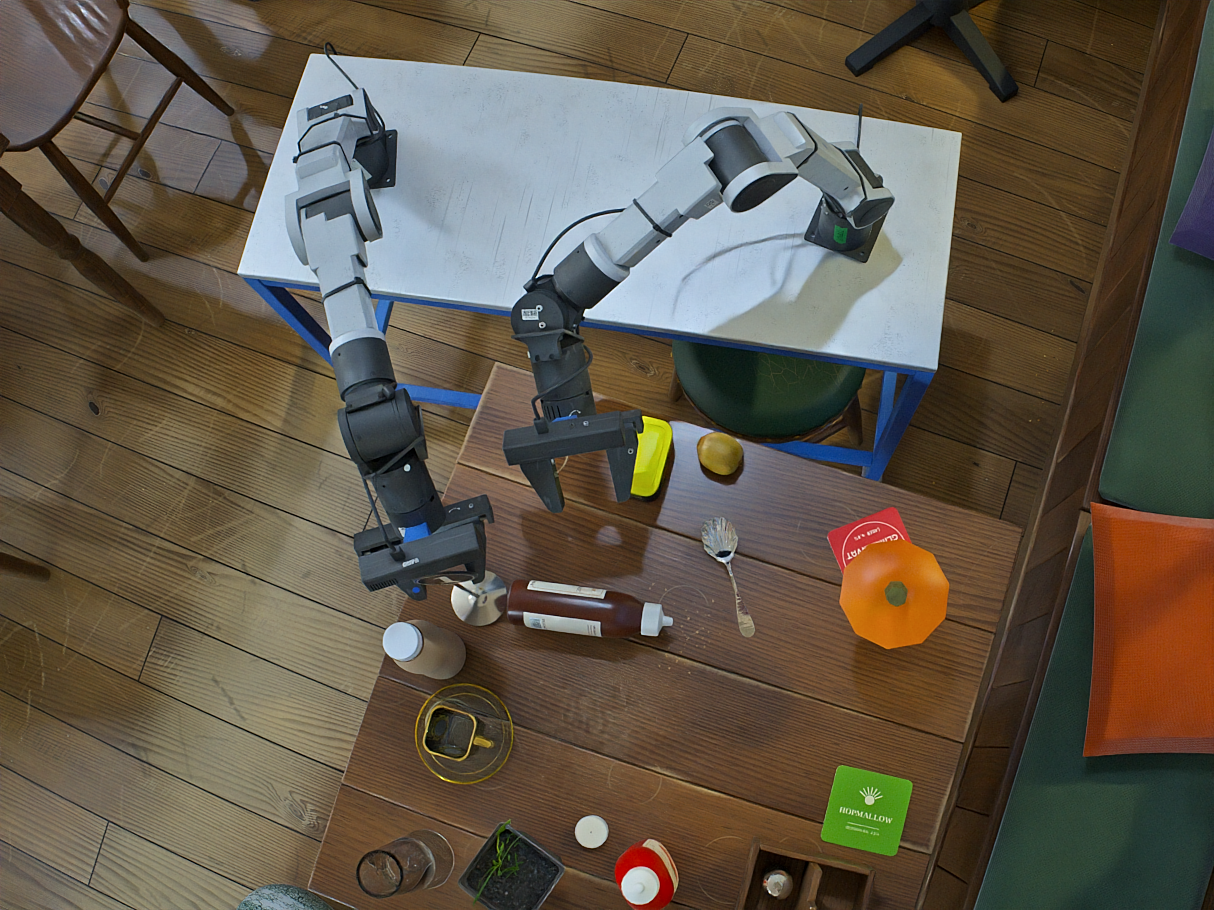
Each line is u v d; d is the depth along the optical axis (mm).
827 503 1389
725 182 1087
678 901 1264
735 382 1712
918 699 1339
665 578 1353
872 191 1318
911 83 2370
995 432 2193
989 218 2303
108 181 2199
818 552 1373
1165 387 1687
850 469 2156
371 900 1236
